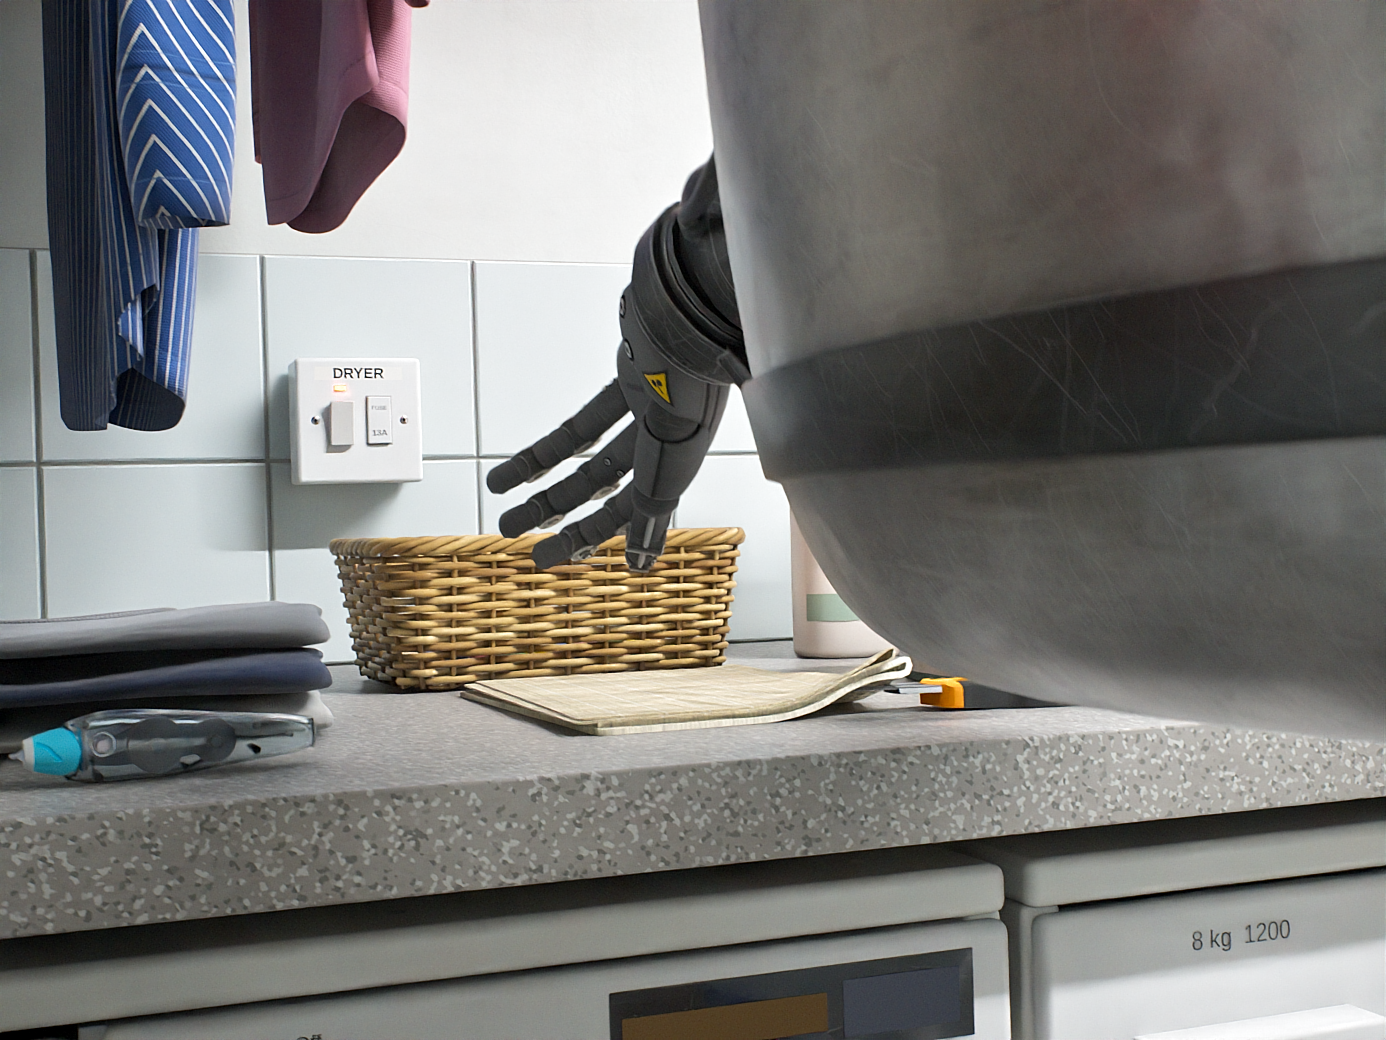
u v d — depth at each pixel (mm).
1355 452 207
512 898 734
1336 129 200
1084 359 231
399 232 1280
